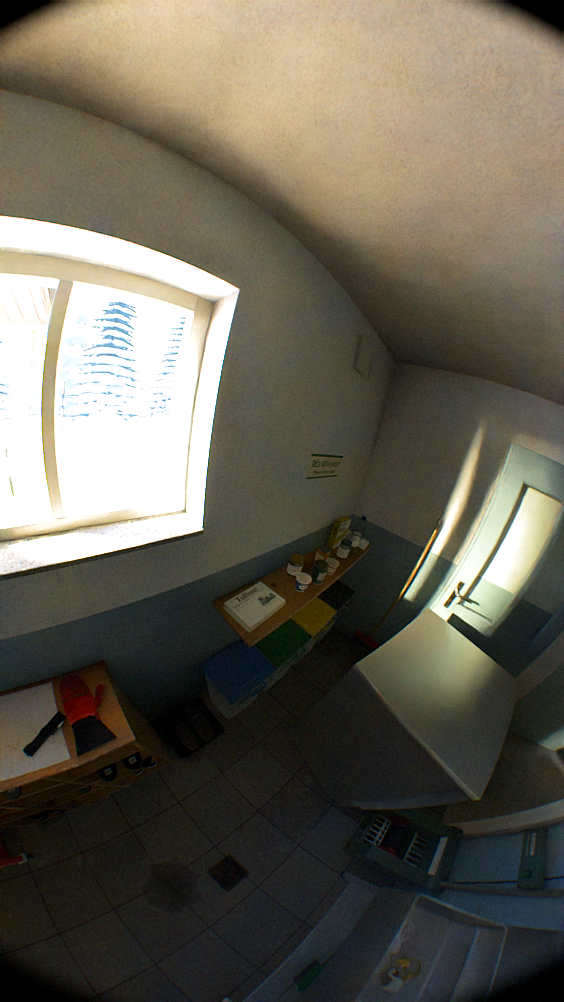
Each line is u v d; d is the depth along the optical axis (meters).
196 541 0.637
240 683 0.832
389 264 0.416
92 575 0.412
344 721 0.579
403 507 1.379
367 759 0.441
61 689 0.310
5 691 0.199
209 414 0.530
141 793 0.378
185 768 0.592
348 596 1.603
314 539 1.285
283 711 1.066
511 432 0.830
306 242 0.411
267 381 0.595
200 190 0.186
